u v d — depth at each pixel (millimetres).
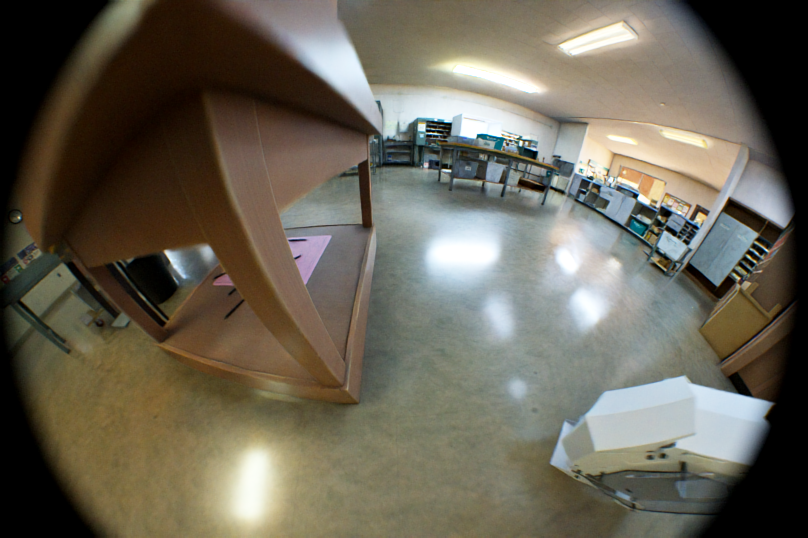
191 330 460
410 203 2094
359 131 583
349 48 124
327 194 2518
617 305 816
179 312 513
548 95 2765
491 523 209
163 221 104
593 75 1152
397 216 1743
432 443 422
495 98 4309
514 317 800
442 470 355
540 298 898
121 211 77
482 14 898
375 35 1638
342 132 382
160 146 60
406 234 1437
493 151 2275
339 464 362
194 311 532
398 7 966
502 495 269
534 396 500
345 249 907
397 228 1523
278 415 448
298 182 216
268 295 175
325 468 346
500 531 183
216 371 420
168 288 773
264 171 136
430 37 1666
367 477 339
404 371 616
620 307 798
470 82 3479
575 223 2199
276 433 401
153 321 358
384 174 3951
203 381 464
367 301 817
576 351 615
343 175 4018
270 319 206
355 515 248
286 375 410
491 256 1225
